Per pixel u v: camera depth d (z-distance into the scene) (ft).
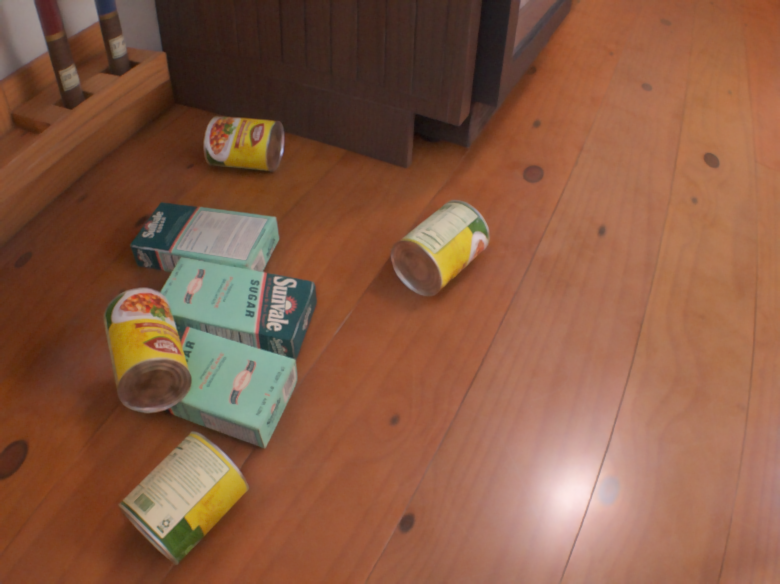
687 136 3.493
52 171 2.789
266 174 3.014
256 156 2.875
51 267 2.557
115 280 2.514
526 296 2.527
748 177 3.255
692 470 1.997
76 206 2.844
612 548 1.813
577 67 3.996
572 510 1.908
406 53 2.601
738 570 1.730
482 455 2.043
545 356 2.326
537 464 2.022
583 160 3.208
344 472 1.986
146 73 2.638
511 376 2.261
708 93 3.963
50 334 2.303
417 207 2.874
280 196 2.901
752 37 5.016
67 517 1.796
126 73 2.556
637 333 2.415
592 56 4.154
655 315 2.483
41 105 2.396
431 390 2.211
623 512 1.898
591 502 1.926
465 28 2.400
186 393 1.957
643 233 2.831
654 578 1.735
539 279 2.595
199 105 3.417
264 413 1.961
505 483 1.974
